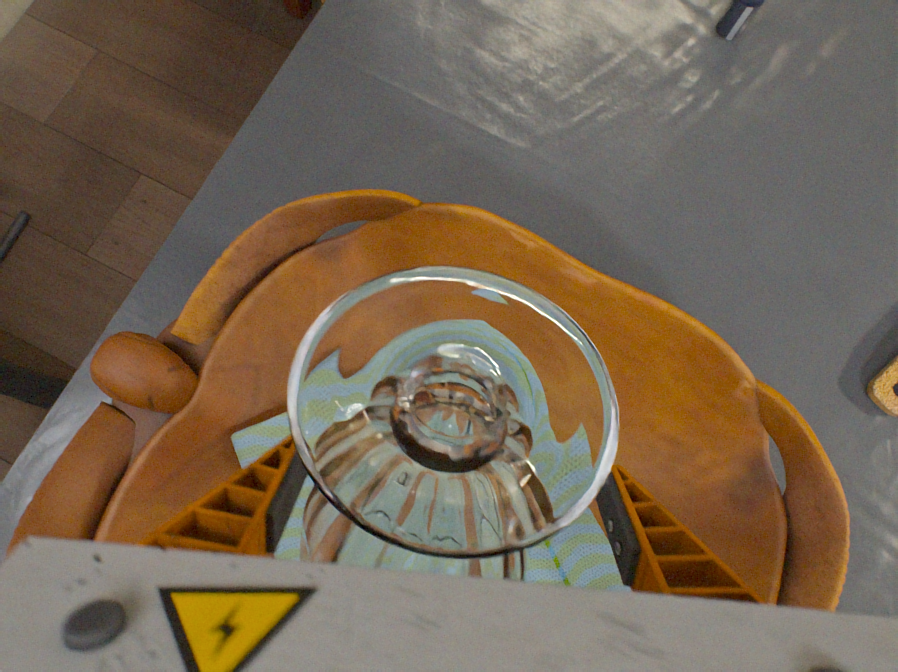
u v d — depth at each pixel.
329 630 0.072
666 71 0.418
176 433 0.297
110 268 1.194
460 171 0.396
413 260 0.324
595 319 0.311
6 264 1.188
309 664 0.068
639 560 0.131
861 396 0.374
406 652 0.070
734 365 0.284
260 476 0.144
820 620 0.081
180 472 0.303
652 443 0.330
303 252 0.318
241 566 0.080
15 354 1.151
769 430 0.296
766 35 0.427
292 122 0.399
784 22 0.430
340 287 0.333
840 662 0.075
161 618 0.072
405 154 0.397
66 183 1.228
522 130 0.404
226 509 0.137
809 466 0.280
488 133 0.403
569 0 0.427
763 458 0.306
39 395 0.984
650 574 0.124
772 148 0.408
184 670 0.066
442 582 0.081
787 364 0.376
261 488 0.145
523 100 0.409
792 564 0.295
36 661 0.065
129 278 1.192
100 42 1.299
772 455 0.364
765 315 0.383
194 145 1.256
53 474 0.280
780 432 0.289
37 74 1.277
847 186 0.404
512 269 0.312
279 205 0.386
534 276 0.309
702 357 0.292
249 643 0.069
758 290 0.386
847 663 0.075
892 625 0.081
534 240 0.293
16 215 1.210
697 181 0.401
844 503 0.271
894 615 0.347
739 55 0.423
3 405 1.130
